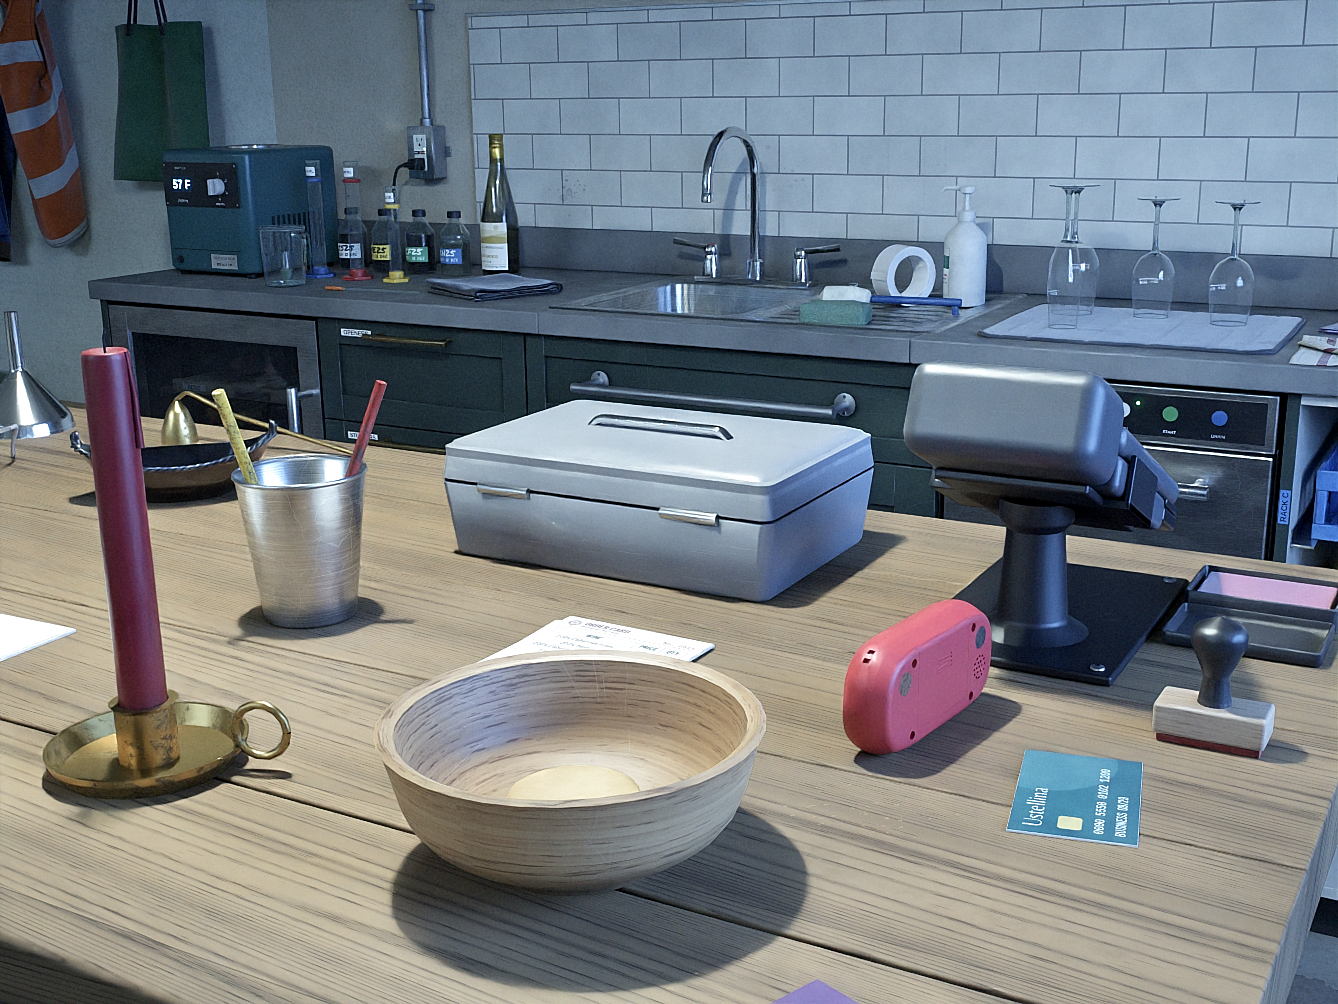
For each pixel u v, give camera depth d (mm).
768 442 1021
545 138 3397
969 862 640
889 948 578
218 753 748
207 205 3338
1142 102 2766
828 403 2585
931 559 1044
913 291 2848
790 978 559
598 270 3395
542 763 696
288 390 3089
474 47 3433
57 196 4054
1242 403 2248
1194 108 2725
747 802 696
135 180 3923
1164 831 664
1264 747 730
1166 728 750
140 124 3895
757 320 2643
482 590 993
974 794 701
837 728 774
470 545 1061
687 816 585
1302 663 845
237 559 1066
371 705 812
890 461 2546
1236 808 684
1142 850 648
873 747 729
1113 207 2833
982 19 2871
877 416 2547
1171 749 745
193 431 1416
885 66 2982
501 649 889
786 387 2617
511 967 569
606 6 3259
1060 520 857
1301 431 2249
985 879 627
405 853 655
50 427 1461
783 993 550
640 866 586
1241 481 2276
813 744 756
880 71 2989
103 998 571
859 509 1064
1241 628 733
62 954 583
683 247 3278
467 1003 547
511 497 1028
